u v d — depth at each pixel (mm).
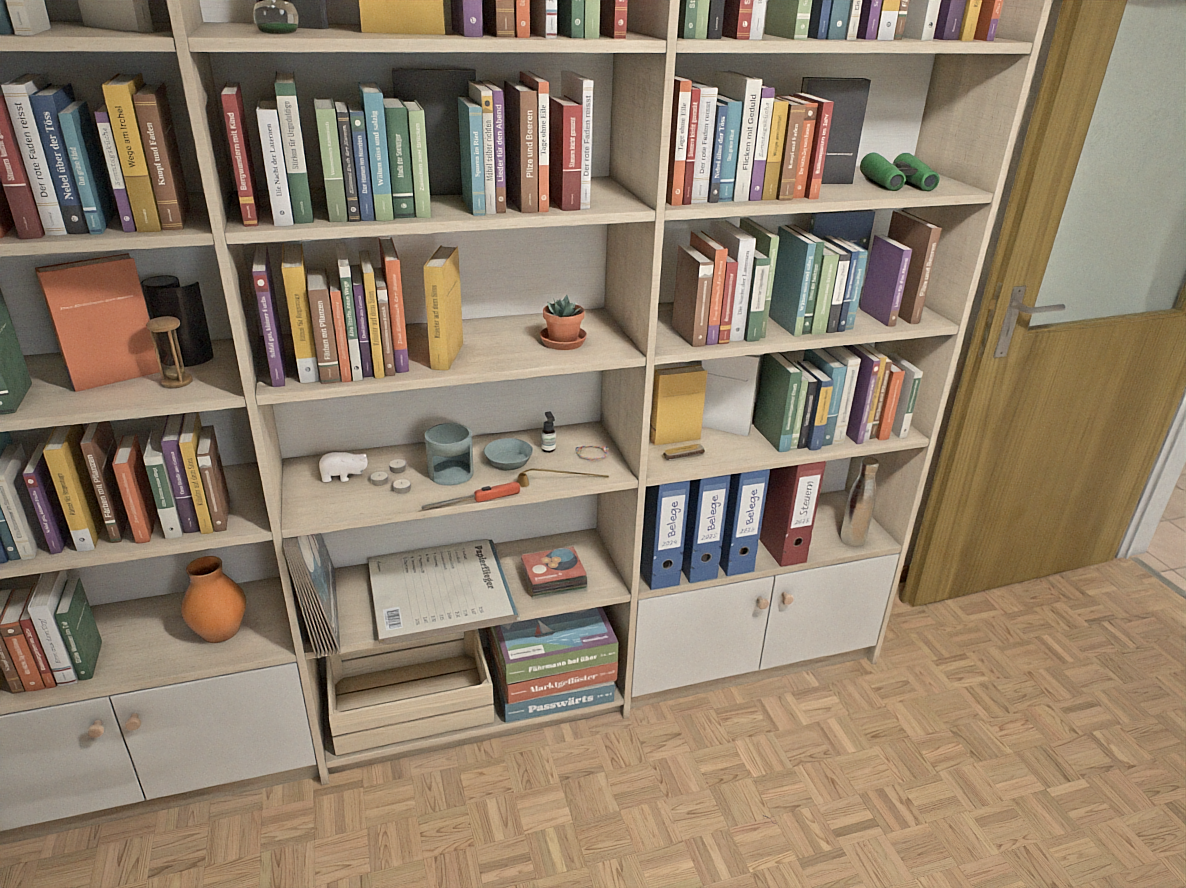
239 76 1605
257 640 1966
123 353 1626
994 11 1697
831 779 2213
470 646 2415
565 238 1951
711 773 2218
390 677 2357
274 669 1930
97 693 1825
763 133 1686
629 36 1558
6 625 1722
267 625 2010
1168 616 2813
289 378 1678
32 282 1673
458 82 1615
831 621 2423
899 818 2119
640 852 2017
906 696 2471
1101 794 2199
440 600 2070
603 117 1842
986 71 1852
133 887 1905
